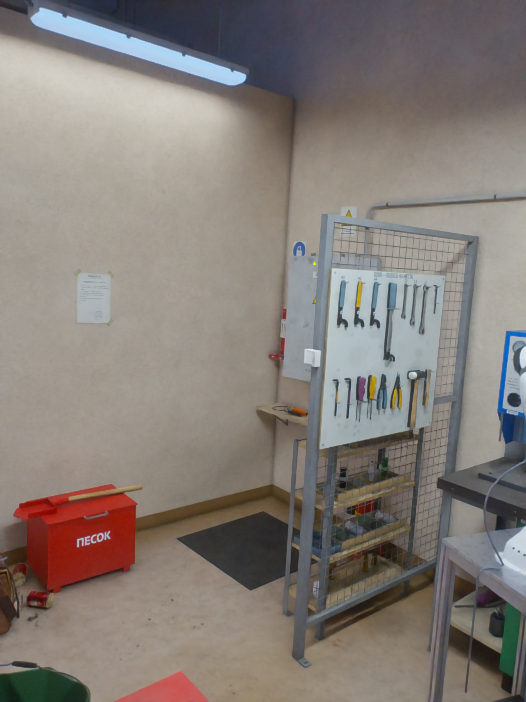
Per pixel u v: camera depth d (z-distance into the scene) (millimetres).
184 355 3845
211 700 2340
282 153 4137
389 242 3537
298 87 4105
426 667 2611
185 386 3884
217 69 3388
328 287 2399
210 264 3877
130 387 3623
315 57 3962
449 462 3215
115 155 3356
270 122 4032
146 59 3226
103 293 3424
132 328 3576
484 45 3006
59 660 2525
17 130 3004
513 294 2940
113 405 3566
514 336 2480
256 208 4057
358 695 2413
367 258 3512
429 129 3284
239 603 3033
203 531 3826
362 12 3626
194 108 3640
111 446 3596
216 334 3987
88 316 3385
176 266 3714
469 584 3199
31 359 3211
